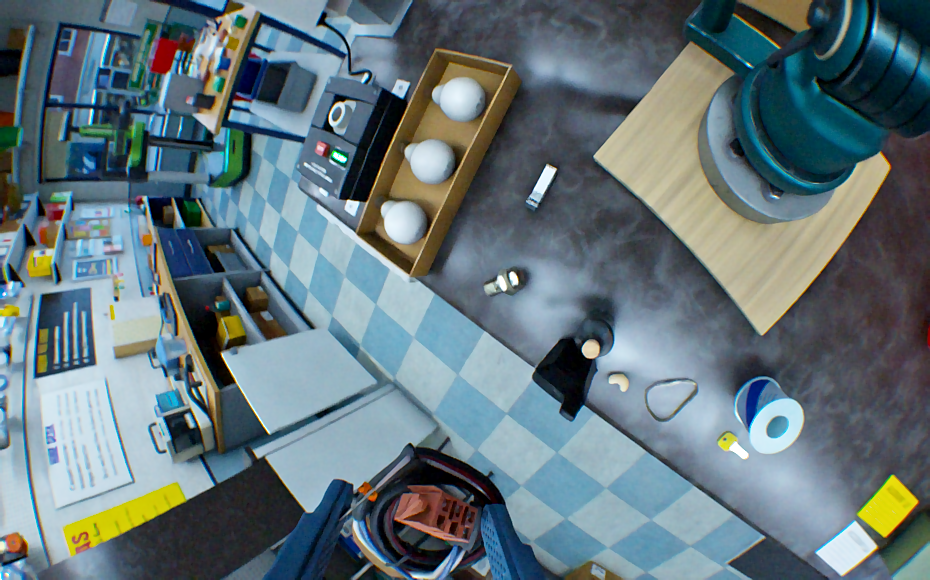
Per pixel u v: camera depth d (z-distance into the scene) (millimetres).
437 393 1560
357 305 1780
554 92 320
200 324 1960
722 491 260
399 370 1674
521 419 1335
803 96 86
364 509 138
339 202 527
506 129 359
